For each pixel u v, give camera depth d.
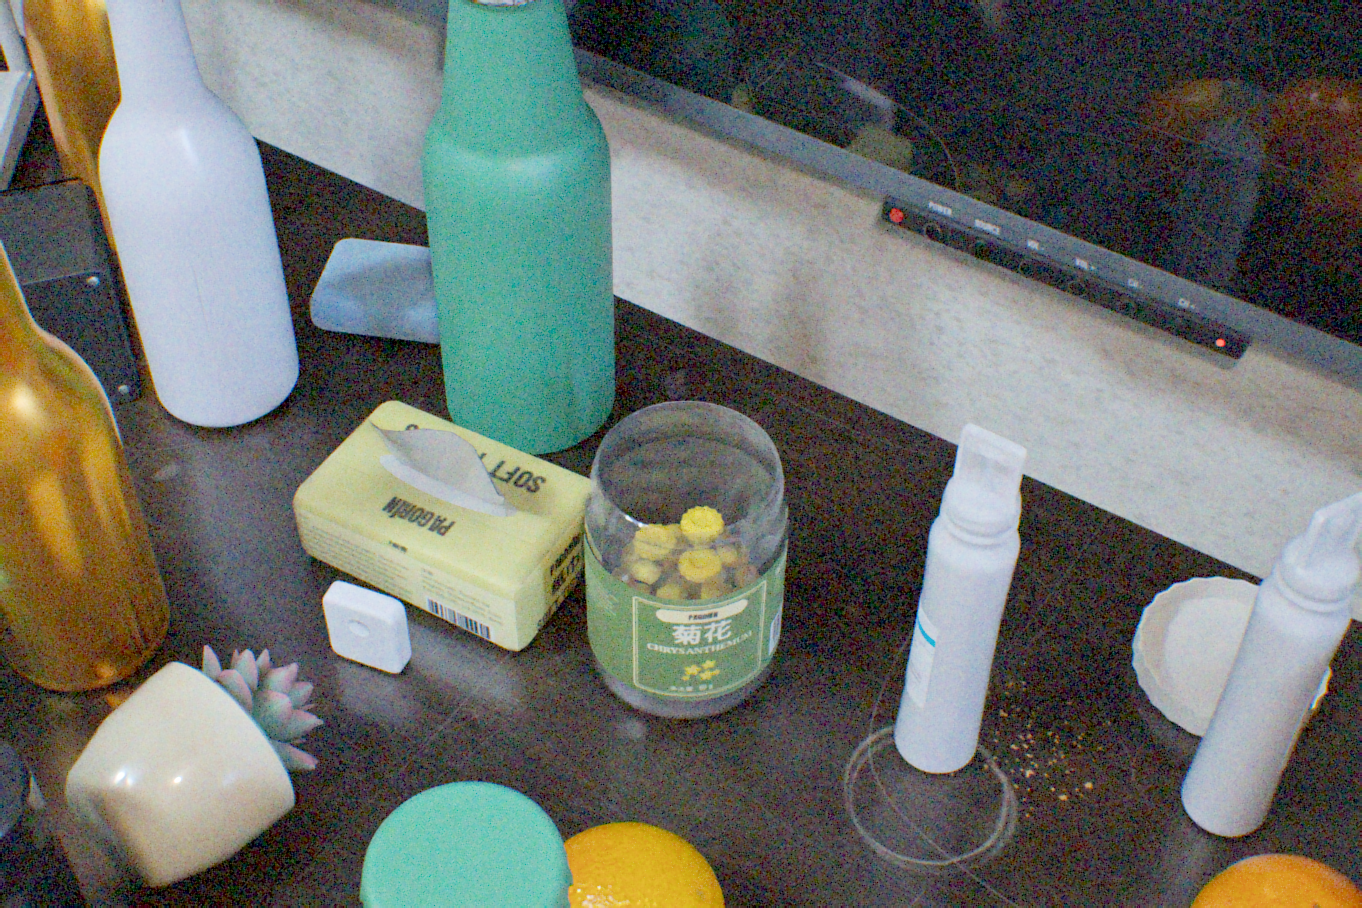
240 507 0.897
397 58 1.090
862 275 0.986
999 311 0.947
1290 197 0.693
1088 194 0.744
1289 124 0.674
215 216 0.839
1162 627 0.850
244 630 0.843
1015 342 0.954
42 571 0.754
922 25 0.738
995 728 0.810
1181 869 0.761
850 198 0.956
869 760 0.797
